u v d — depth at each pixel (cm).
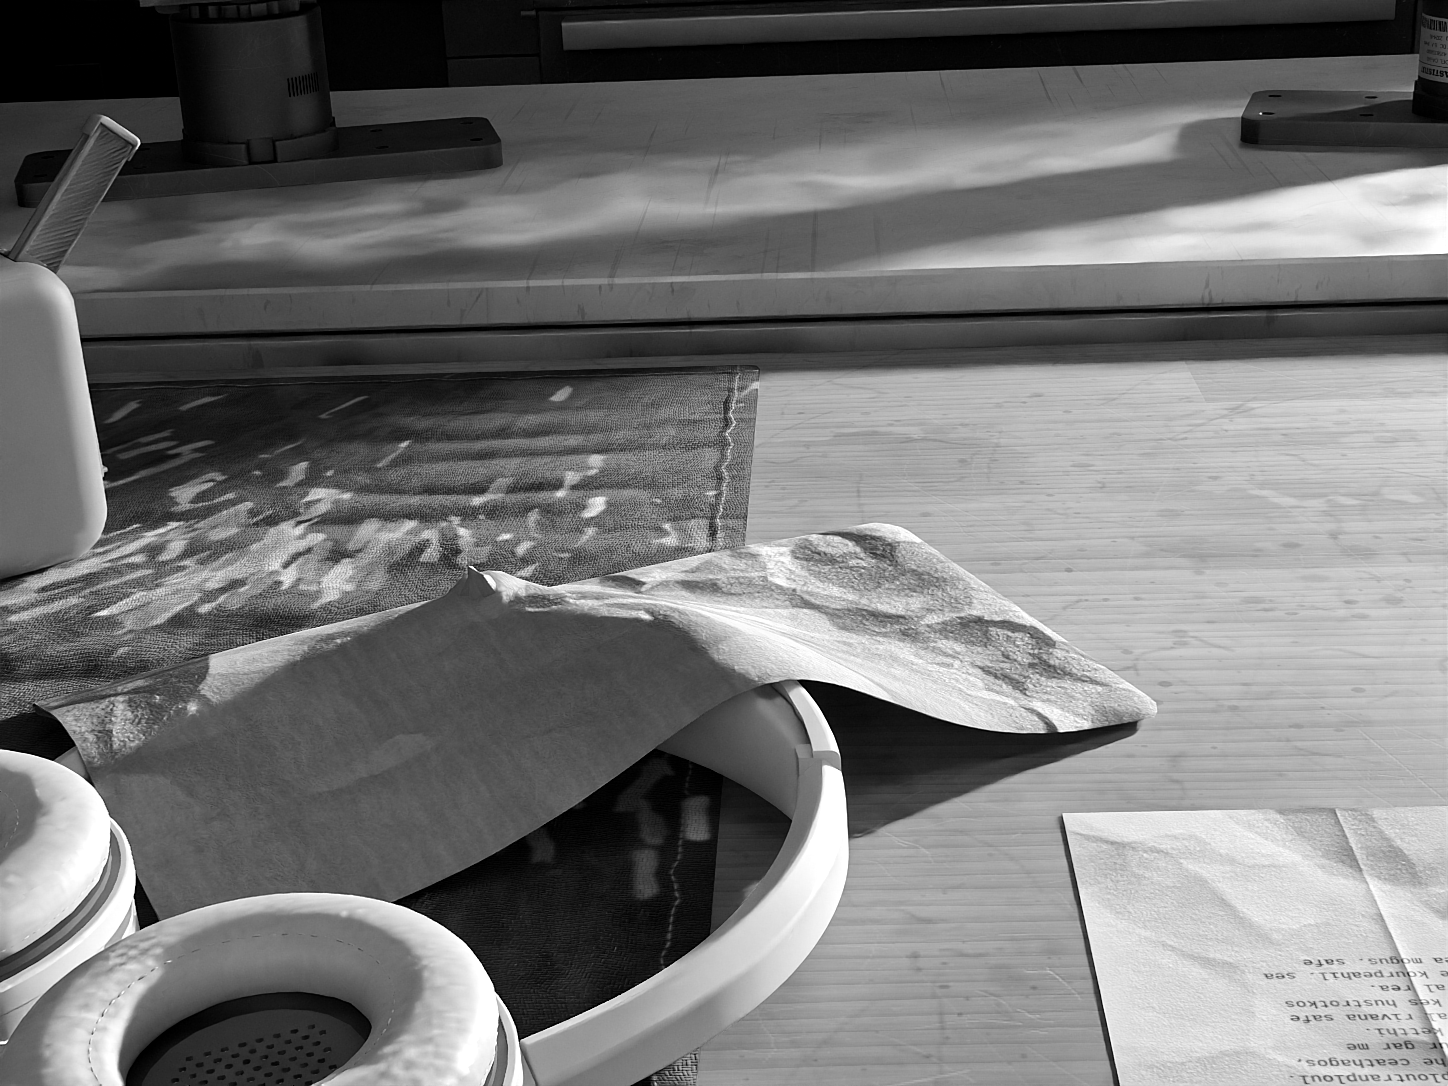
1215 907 38.8
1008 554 54.8
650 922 38.9
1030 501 58.2
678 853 41.2
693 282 73.6
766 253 76.0
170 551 57.0
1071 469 60.4
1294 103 92.2
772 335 74.4
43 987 34.8
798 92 105.4
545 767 41.5
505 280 74.1
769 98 104.2
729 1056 35.3
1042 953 37.7
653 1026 33.5
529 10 348.4
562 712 42.6
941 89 104.5
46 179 88.4
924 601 51.8
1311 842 40.8
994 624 50.3
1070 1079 34.3
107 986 31.9
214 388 70.5
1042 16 180.0
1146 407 65.1
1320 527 55.6
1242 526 55.9
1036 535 55.9
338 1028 32.4
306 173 90.0
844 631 49.5
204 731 43.1
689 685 41.9
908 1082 34.4
